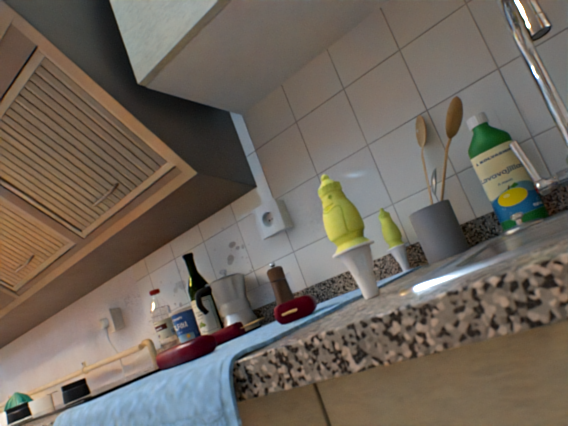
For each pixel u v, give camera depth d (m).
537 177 0.607
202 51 0.771
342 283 0.928
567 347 0.217
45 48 0.723
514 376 0.232
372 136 0.877
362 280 0.404
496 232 0.748
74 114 0.826
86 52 0.772
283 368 0.270
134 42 0.790
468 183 0.779
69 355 1.642
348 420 0.293
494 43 0.738
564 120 0.579
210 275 1.171
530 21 0.430
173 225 1.143
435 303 0.213
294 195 0.996
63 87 0.785
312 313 0.486
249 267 1.090
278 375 0.273
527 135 0.721
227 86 0.913
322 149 0.945
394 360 0.228
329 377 0.251
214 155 0.967
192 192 0.980
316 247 0.973
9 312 1.462
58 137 0.874
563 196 0.689
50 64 0.753
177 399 0.313
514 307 0.193
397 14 0.829
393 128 0.850
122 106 0.792
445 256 0.691
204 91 0.898
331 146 0.932
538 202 0.669
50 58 0.740
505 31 0.727
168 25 0.736
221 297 1.008
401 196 0.852
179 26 0.721
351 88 0.895
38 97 0.809
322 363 0.253
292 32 0.817
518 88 0.723
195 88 0.875
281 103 0.997
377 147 0.872
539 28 0.425
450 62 0.781
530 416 0.229
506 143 0.685
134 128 0.826
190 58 0.777
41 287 1.306
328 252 0.956
